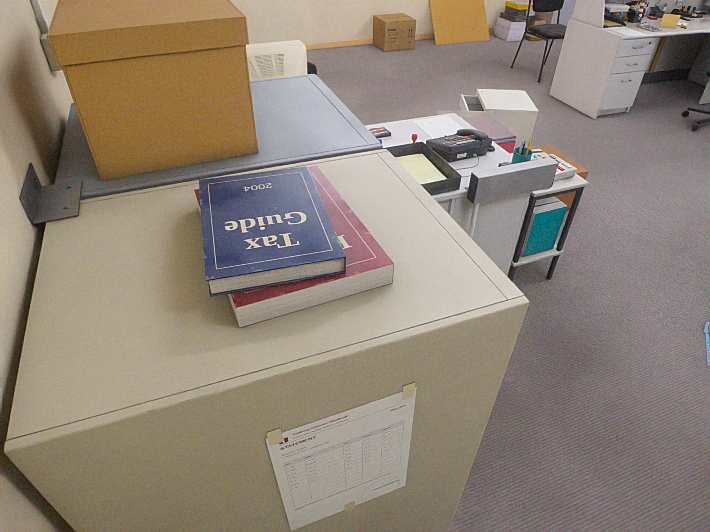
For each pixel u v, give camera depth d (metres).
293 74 1.737
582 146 3.974
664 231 3.045
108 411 0.493
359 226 0.693
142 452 0.529
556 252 2.533
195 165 0.899
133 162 0.855
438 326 0.592
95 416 0.489
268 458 0.630
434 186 1.939
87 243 0.711
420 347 0.599
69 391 0.510
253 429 0.578
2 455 0.492
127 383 0.520
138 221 0.756
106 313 0.601
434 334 0.593
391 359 0.593
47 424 0.479
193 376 0.529
